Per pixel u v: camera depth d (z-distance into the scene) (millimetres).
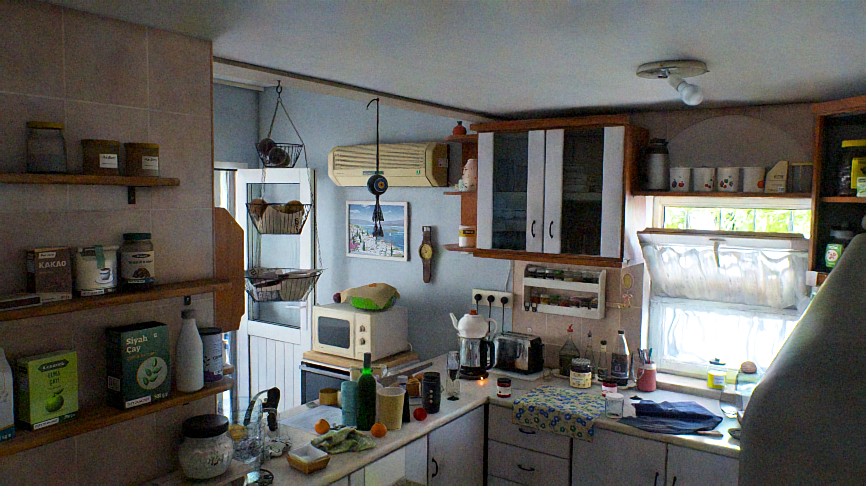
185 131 1704
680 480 2530
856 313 205
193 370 1639
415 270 3948
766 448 133
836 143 2681
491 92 2577
